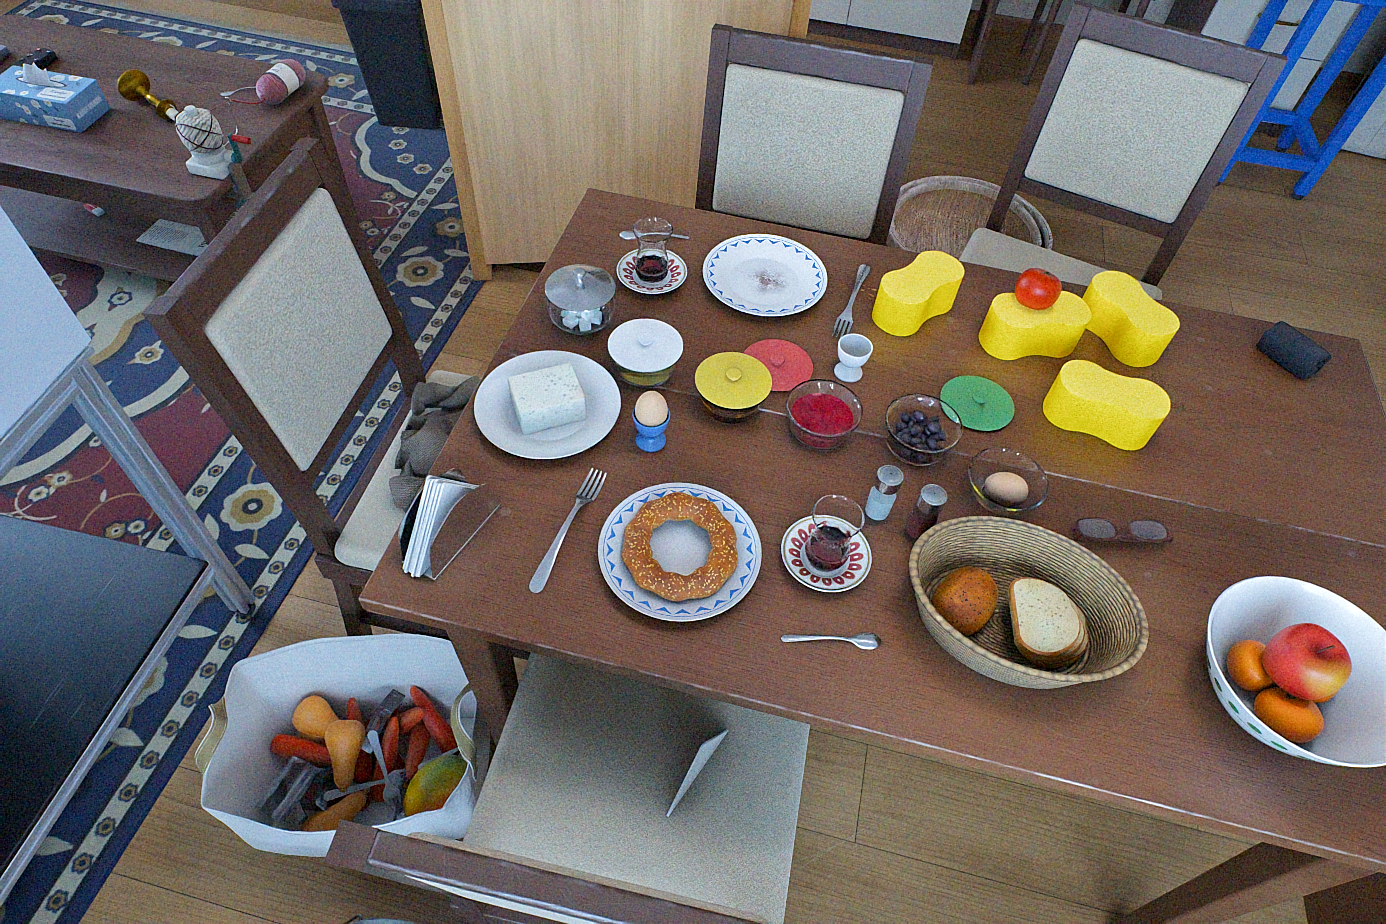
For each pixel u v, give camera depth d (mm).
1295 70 3018
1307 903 1225
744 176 1697
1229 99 1641
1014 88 3340
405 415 1622
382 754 1575
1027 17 3569
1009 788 1687
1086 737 961
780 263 1426
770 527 1110
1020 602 1000
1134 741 961
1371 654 968
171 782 1611
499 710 1337
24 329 1135
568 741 1211
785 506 1132
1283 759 957
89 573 1608
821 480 1161
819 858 1590
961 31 3345
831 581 1052
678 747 1214
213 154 1975
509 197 2311
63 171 1985
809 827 1622
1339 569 1117
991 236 1970
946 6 3290
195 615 1815
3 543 1637
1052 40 3599
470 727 1700
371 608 1029
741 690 973
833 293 1395
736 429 1208
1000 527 1047
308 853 1453
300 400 1276
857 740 1729
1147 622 966
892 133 1582
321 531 1372
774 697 970
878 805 1653
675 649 1000
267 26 3330
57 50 2301
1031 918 1547
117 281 2420
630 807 1161
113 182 1970
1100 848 1627
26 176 2086
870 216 1698
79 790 1591
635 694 1258
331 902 1503
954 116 3192
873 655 1008
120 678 1489
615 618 1020
